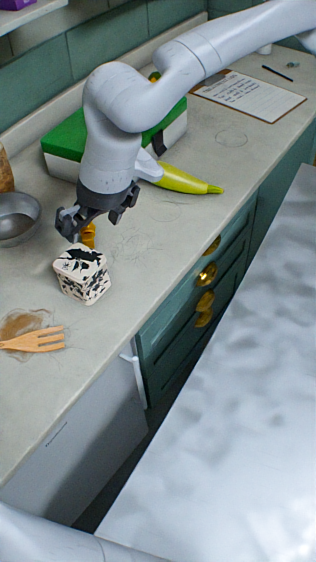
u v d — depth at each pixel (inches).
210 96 58.67
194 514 29.56
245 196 47.88
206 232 44.99
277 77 62.18
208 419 33.82
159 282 41.79
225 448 32.42
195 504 30.00
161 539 28.52
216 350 37.18
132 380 49.07
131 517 29.57
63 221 29.74
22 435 33.86
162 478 31.27
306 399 34.32
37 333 38.83
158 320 48.90
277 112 56.28
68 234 31.33
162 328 51.90
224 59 22.40
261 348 37.10
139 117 21.70
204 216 46.21
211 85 60.39
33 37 46.13
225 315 39.03
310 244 43.15
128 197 32.61
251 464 31.58
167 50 21.73
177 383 73.71
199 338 68.98
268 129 54.46
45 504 45.44
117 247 44.28
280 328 38.09
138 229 45.50
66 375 36.82
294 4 21.47
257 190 56.83
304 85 60.90
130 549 14.19
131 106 21.33
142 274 42.36
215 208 46.80
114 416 49.99
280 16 21.67
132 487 30.92
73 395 35.80
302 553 27.19
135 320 39.61
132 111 21.45
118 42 58.26
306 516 28.87
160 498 30.37
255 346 37.23
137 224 45.88
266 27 21.87
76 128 47.39
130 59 61.11
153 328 48.80
